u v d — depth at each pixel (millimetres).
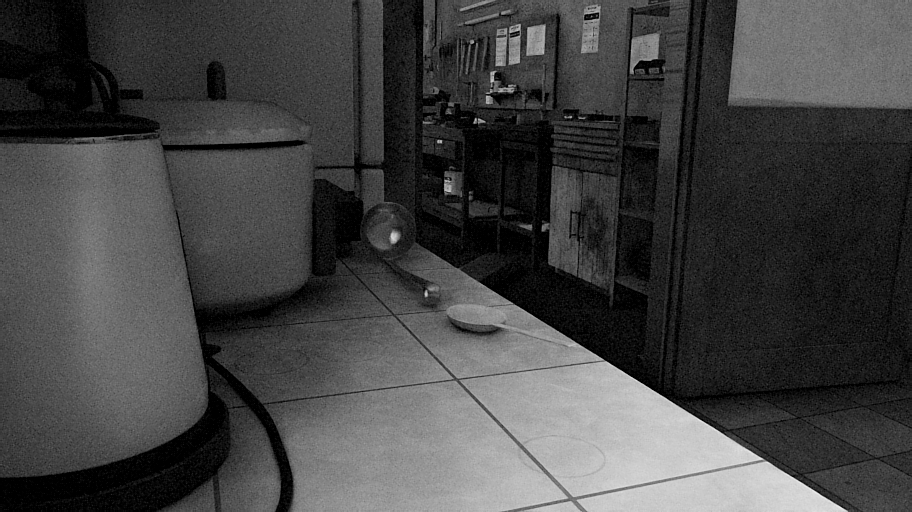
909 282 2680
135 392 403
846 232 2586
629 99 4290
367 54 1434
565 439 507
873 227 2607
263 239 733
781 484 451
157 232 418
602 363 657
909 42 2489
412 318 784
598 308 3719
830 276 2609
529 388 596
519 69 5590
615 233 3666
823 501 432
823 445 2244
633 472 462
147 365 409
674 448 496
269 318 775
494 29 5992
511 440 504
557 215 4340
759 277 2544
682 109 2435
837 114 2466
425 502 424
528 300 3848
